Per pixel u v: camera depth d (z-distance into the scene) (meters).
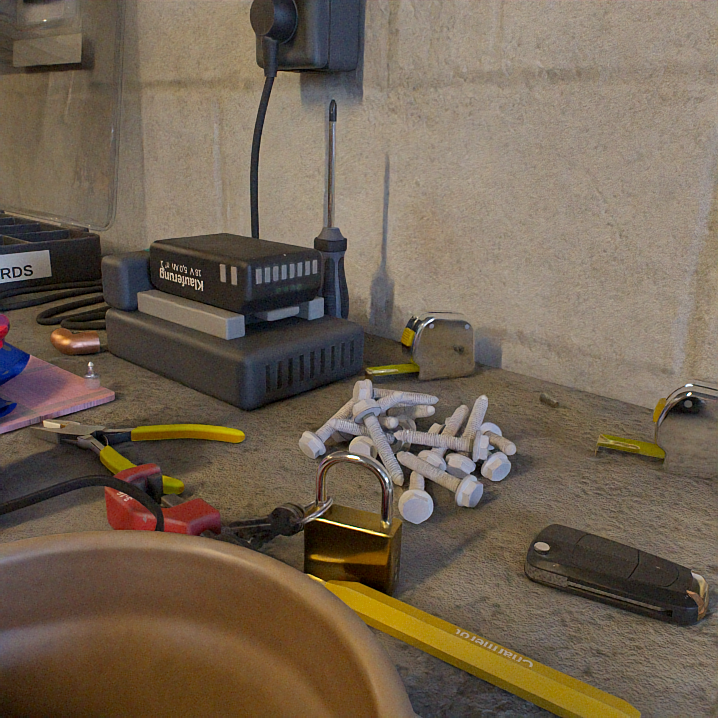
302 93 0.673
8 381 0.508
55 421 0.438
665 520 0.359
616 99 0.483
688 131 0.458
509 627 0.278
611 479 0.400
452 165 0.581
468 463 0.388
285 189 0.717
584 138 0.504
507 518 0.357
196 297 0.522
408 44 0.582
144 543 0.152
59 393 0.488
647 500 0.378
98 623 0.154
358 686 0.121
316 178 0.685
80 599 0.153
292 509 0.301
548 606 0.291
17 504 0.285
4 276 0.769
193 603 0.153
